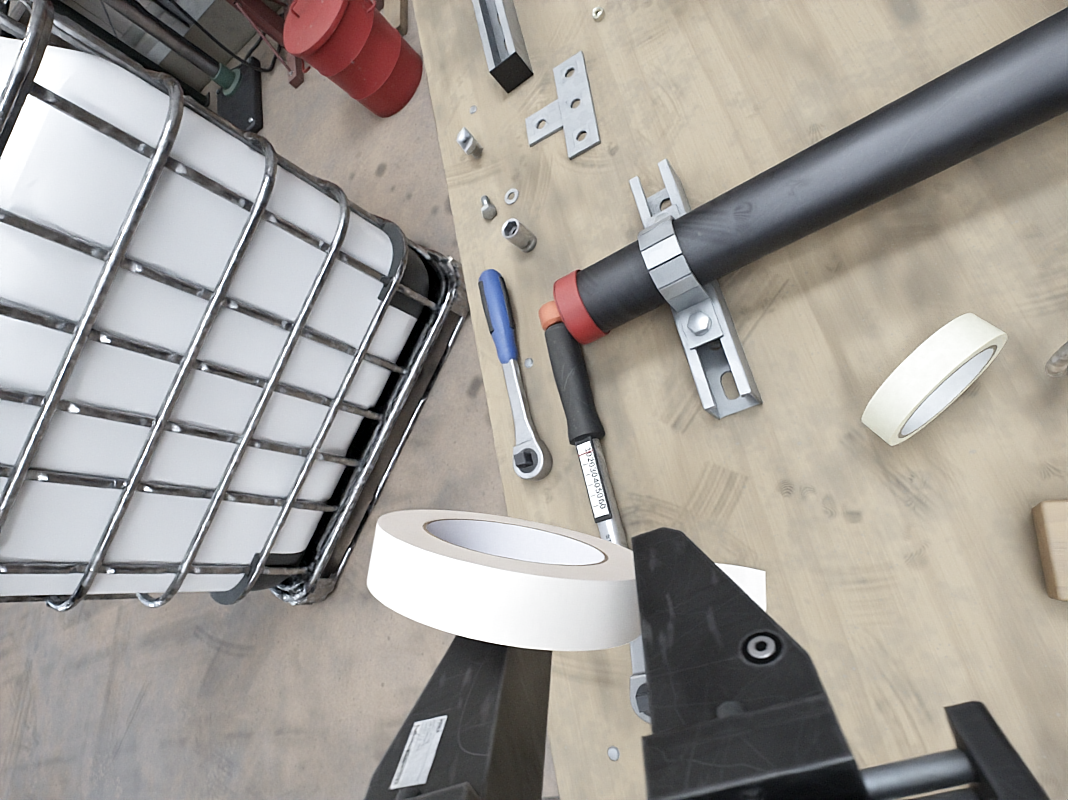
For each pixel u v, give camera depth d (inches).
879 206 19.86
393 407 73.85
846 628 17.87
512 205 28.91
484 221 29.71
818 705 4.06
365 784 69.85
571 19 29.41
